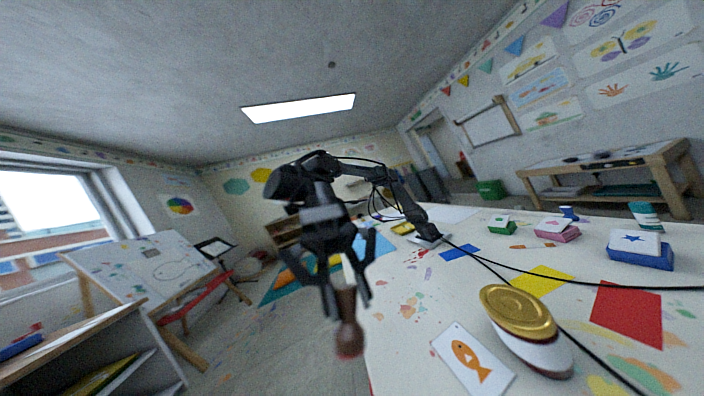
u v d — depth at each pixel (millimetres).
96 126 1141
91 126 1129
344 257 679
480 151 2026
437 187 2393
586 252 332
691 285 225
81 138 1203
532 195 1390
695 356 167
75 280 890
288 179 200
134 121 1201
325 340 794
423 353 245
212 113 1370
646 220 326
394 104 2330
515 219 551
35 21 607
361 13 944
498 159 1884
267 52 999
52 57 719
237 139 1926
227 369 805
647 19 861
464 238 532
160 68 900
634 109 1016
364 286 159
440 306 314
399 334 285
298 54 1077
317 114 1931
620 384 164
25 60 701
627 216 991
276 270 1929
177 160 1976
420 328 284
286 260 168
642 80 951
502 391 183
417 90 2122
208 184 2345
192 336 1161
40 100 871
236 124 1628
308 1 808
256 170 2528
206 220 2009
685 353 171
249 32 861
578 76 1135
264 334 961
